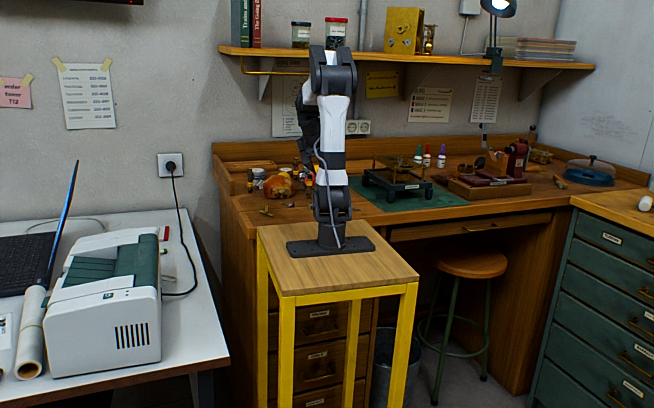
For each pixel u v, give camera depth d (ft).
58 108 4.927
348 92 3.257
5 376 2.860
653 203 4.747
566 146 7.027
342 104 3.271
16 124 4.831
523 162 5.357
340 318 4.750
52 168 5.087
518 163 5.235
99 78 4.974
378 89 6.255
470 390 6.414
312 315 4.597
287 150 5.962
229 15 5.269
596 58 6.465
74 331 2.782
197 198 5.807
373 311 4.886
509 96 7.127
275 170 5.640
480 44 6.637
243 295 4.731
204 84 5.406
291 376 3.140
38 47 4.692
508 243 6.212
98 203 5.383
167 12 5.025
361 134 6.382
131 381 2.936
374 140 6.391
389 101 6.382
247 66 5.524
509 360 6.350
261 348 4.151
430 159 6.201
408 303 3.237
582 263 5.130
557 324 5.546
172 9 5.034
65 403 3.813
